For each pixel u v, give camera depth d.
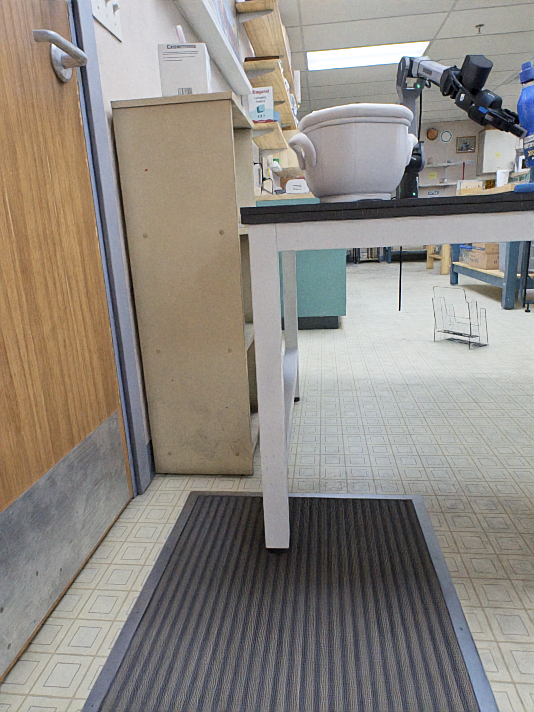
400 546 1.002
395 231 0.803
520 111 1.149
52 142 0.888
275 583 0.915
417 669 0.723
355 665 0.736
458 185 4.785
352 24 4.015
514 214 0.780
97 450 1.041
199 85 1.131
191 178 1.132
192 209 1.151
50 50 0.882
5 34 0.760
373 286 5.281
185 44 1.108
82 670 0.755
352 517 1.108
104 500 1.070
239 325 1.216
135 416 1.217
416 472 1.306
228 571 0.951
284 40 3.279
